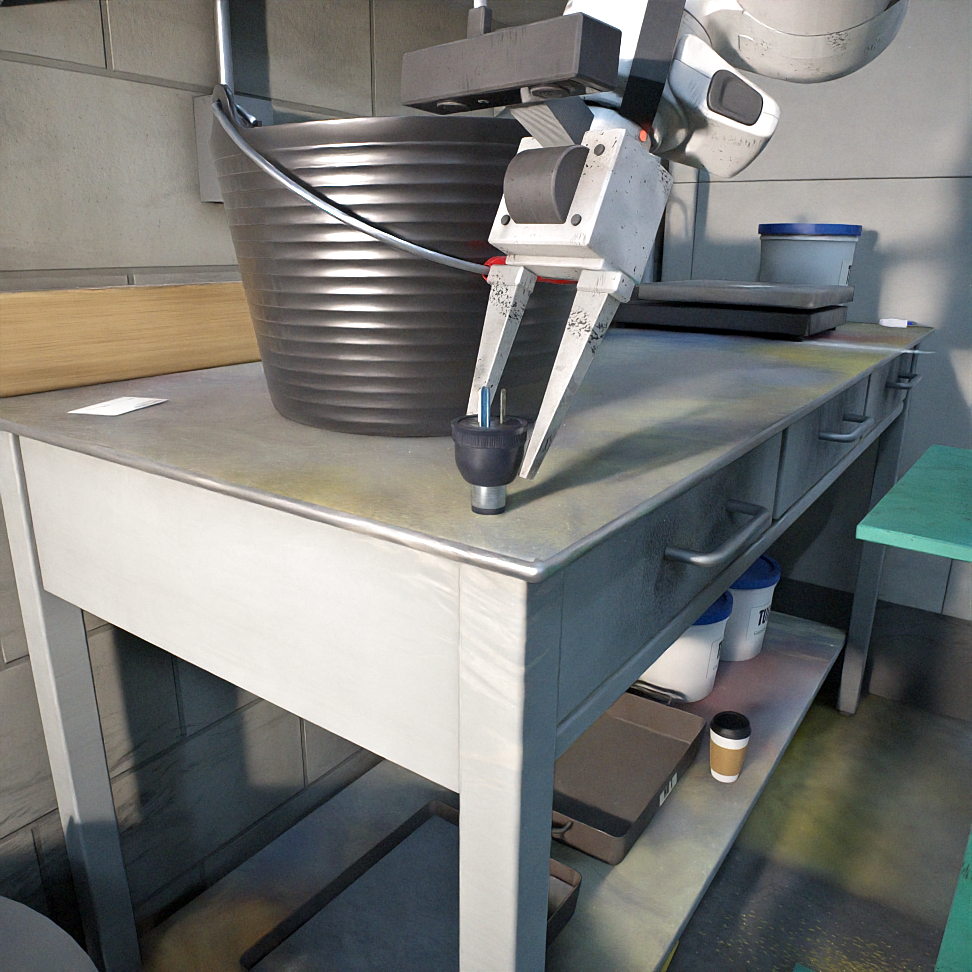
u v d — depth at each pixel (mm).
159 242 898
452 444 603
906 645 1867
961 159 1582
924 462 788
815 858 1408
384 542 477
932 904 1304
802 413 761
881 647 1902
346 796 1259
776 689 1584
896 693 1906
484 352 465
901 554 1829
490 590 428
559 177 403
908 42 1585
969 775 1634
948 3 1531
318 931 959
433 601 465
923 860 1402
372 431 613
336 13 1044
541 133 419
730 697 1555
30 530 749
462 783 477
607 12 406
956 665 1812
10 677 844
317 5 1016
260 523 542
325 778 1307
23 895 897
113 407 712
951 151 1589
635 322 1448
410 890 1021
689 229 1935
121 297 836
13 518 755
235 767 1138
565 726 508
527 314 605
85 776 843
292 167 537
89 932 908
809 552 1952
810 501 1010
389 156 521
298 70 1011
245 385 840
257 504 539
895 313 1719
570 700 501
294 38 997
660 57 399
